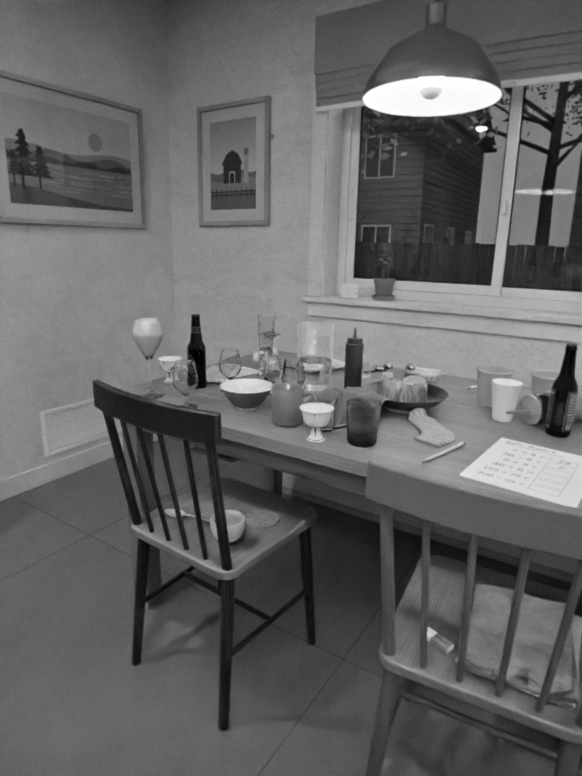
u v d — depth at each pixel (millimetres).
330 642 1583
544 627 990
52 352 2524
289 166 2540
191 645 1559
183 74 2771
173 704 1350
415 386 1385
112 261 2735
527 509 675
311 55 2354
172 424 1064
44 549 2034
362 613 1714
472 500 710
